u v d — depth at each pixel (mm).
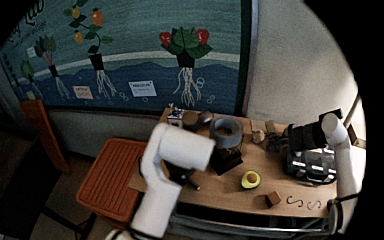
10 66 1079
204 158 320
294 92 674
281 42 529
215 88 819
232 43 615
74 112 1316
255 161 673
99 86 1030
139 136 1333
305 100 674
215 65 724
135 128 1273
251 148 719
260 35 549
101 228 1450
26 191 741
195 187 628
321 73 528
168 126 353
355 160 461
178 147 331
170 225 1292
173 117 801
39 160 837
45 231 1408
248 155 698
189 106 958
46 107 1422
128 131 1327
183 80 841
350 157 265
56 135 1852
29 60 974
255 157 686
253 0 426
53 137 1589
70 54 871
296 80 625
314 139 399
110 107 1155
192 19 585
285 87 679
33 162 788
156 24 642
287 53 553
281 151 683
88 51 833
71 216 1541
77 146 1856
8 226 567
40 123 1507
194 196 615
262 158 677
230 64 695
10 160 812
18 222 655
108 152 1215
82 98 1166
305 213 479
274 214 513
